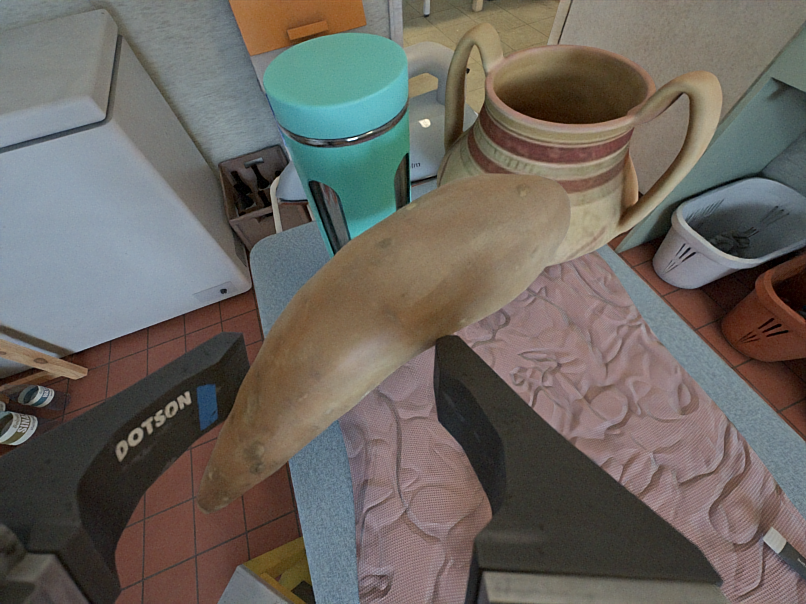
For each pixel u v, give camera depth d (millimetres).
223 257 1187
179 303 1281
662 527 64
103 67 806
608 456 249
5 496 72
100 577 71
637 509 68
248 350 1277
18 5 963
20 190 783
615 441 254
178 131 1185
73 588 66
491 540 63
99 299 1124
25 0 961
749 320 1035
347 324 111
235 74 1286
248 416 115
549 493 71
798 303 1182
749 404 260
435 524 236
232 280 1288
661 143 1360
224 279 1268
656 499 233
